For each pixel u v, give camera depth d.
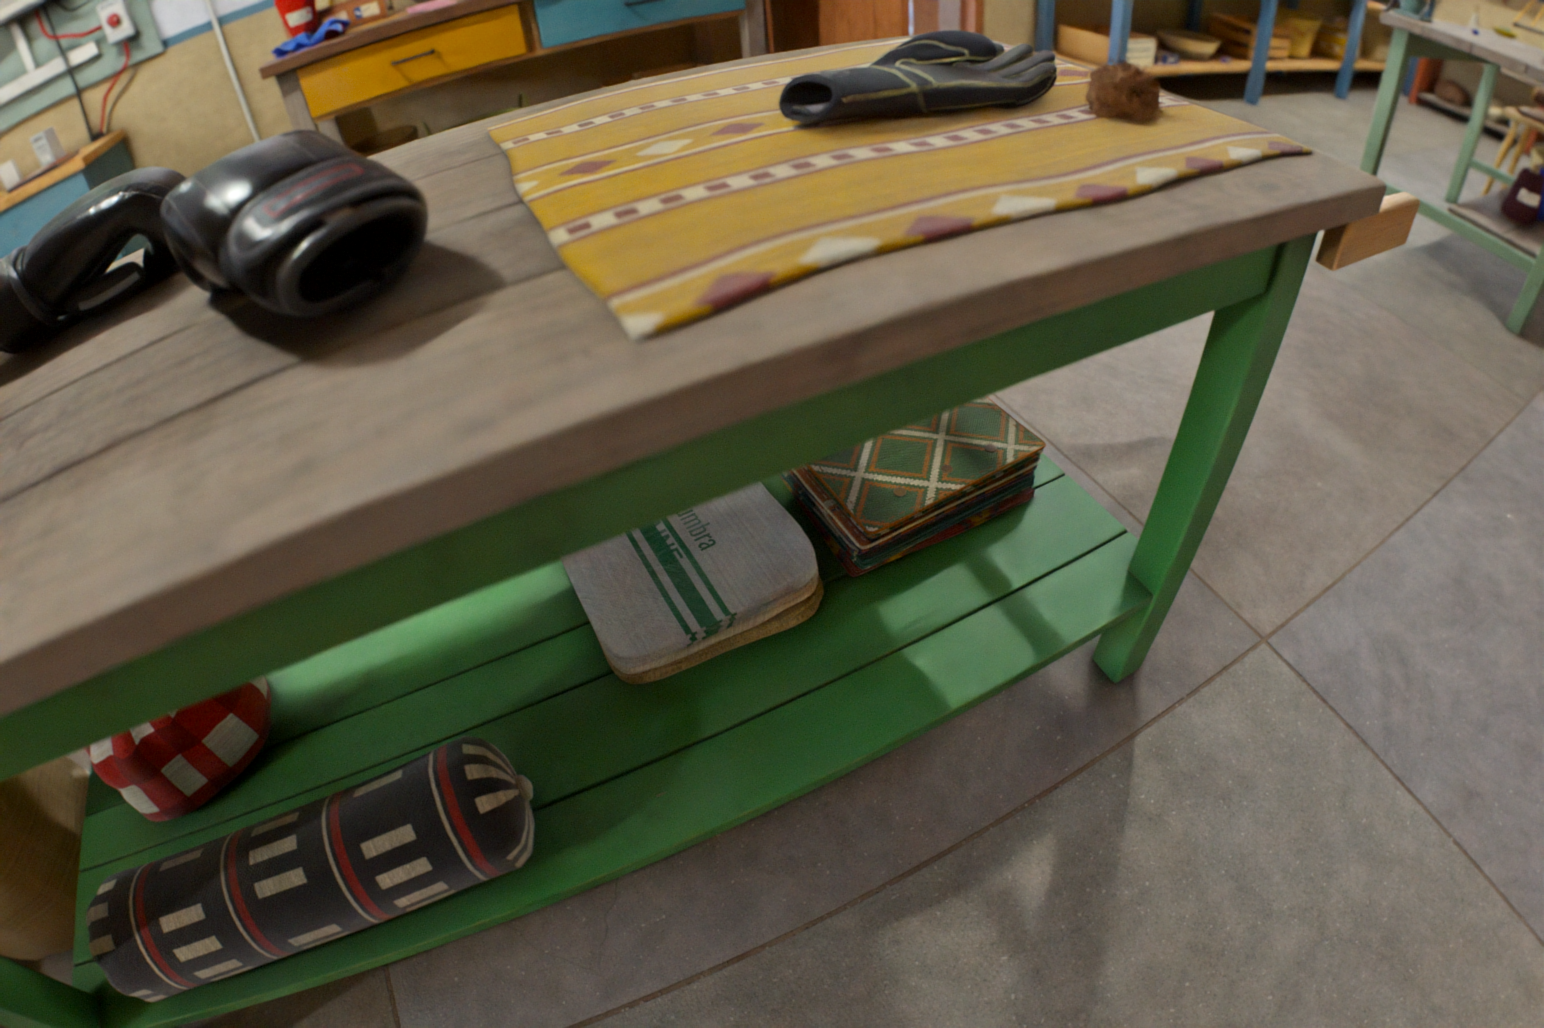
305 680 0.830
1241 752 0.868
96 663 0.246
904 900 0.792
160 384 0.371
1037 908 0.766
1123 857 0.795
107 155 1.619
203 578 0.253
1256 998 0.642
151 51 1.622
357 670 0.839
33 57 1.411
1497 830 0.701
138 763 0.611
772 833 0.867
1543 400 1.335
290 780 0.727
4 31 1.311
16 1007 0.401
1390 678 0.904
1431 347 1.514
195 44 1.698
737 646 0.831
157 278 0.523
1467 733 0.813
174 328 0.431
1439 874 0.686
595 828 0.686
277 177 0.369
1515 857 0.668
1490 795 0.739
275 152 0.391
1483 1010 0.549
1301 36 3.161
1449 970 0.598
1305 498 1.185
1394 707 0.869
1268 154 0.494
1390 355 1.494
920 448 0.937
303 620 0.338
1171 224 0.400
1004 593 0.859
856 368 0.345
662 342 0.334
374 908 0.556
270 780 0.726
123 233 0.458
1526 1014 0.524
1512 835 0.690
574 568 0.857
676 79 0.724
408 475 0.281
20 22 1.328
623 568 0.859
